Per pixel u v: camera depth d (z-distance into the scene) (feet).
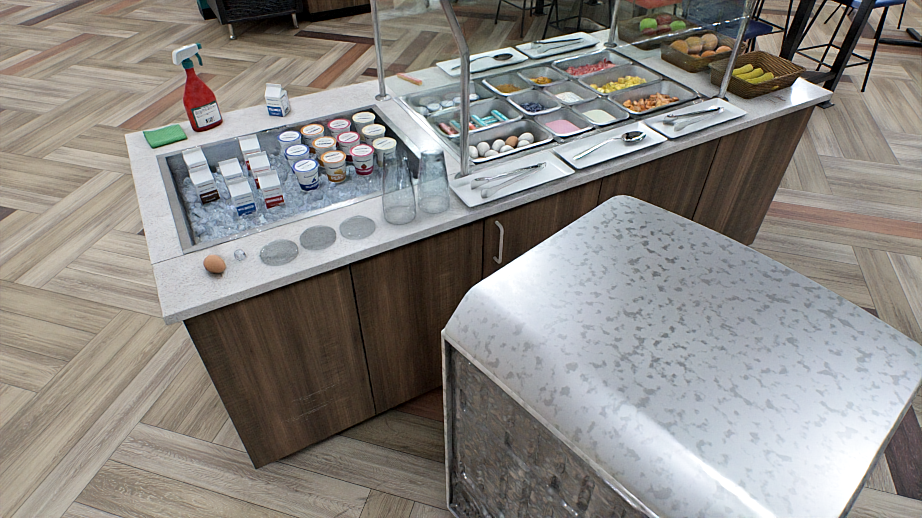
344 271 4.822
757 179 7.508
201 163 5.660
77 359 7.346
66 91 13.391
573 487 3.553
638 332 3.531
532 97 6.955
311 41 15.873
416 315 5.653
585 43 8.121
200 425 6.615
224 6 16.069
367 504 5.912
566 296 3.770
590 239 4.227
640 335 3.512
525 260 4.044
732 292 3.803
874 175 10.724
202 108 6.028
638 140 5.981
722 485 2.793
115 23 16.938
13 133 11.855
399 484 6.078
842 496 2.738
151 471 6.182
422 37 16.132
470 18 17.365
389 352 5.791
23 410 6.762
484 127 6.205
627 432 3.075
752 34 10.498
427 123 6.291
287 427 5.690
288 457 6.312
